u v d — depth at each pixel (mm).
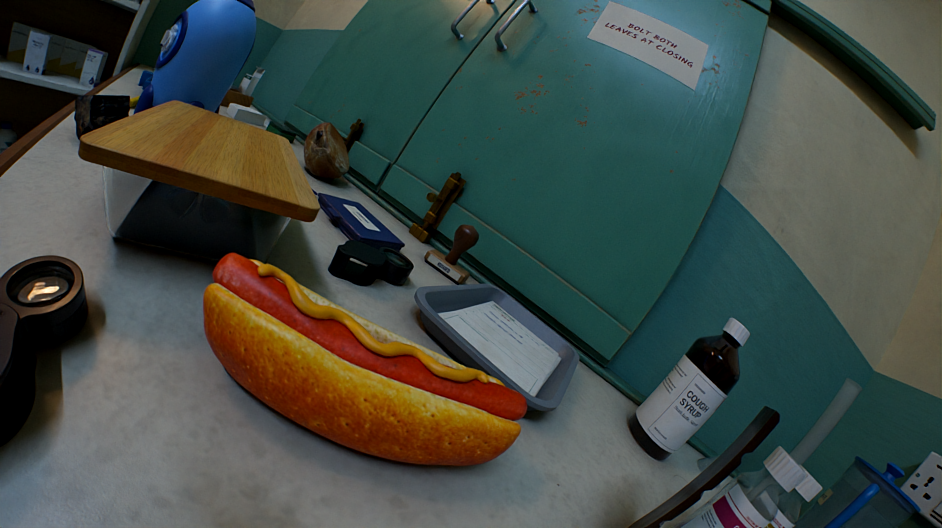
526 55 403
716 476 63
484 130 438
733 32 228
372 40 544
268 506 57
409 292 281
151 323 76
